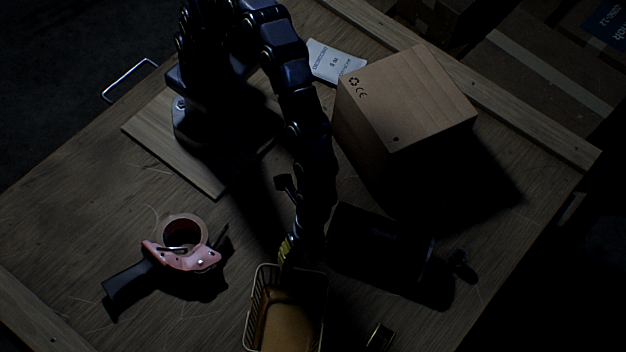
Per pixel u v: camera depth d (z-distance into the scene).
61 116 2.500
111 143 1.613
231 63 1.493
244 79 1.504
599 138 2.439
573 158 1.644
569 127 2.137
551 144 1.659
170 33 2.703
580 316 2.263
